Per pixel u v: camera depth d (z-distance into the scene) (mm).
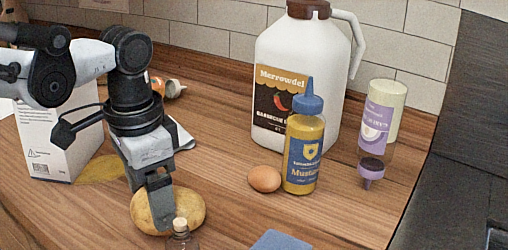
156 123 433
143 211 493
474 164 717
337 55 640
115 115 406
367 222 577
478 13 609
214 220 571
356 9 737
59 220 543
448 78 698
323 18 645
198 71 1014
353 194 637
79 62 340
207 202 606
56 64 303
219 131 802
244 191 634
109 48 363
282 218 581
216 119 847
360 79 795
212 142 763
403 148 774
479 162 709
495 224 582
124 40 369
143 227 500
